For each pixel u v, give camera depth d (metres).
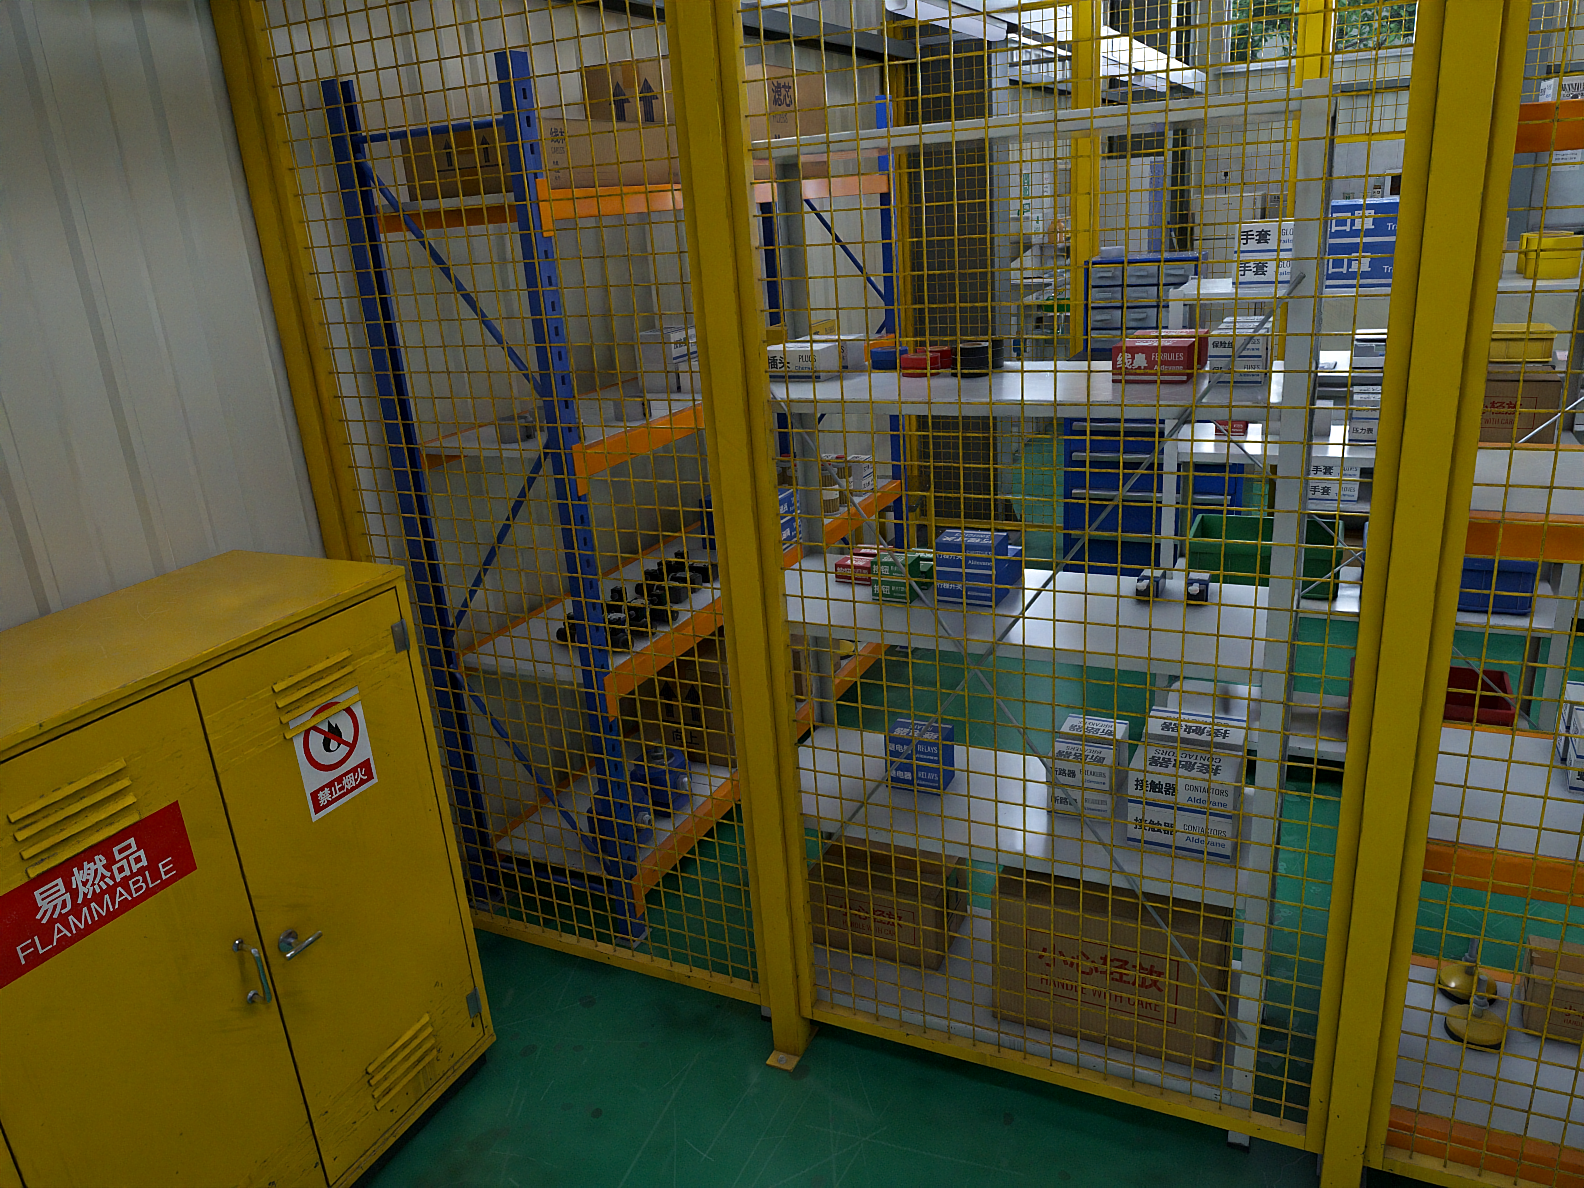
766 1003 2.374
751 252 1.834
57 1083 1.550
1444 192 1.389
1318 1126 1.903
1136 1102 2.049
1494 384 2.847
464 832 2.920
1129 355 1.848
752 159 1.811
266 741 1.819
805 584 2.303
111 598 1.993
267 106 2.171
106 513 2.055
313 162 2.182
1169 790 2.001
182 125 2.123
